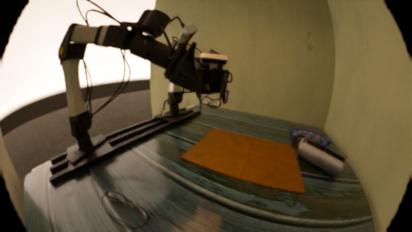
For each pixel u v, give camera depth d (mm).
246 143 504
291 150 438
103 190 213
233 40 915
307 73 702
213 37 988
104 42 191
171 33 1186
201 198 253
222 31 930
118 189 234
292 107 838
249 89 981
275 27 710
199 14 966
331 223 107
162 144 475
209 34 995
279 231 150
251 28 807
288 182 278
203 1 894
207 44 1037
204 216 206
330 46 517
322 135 572
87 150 299
